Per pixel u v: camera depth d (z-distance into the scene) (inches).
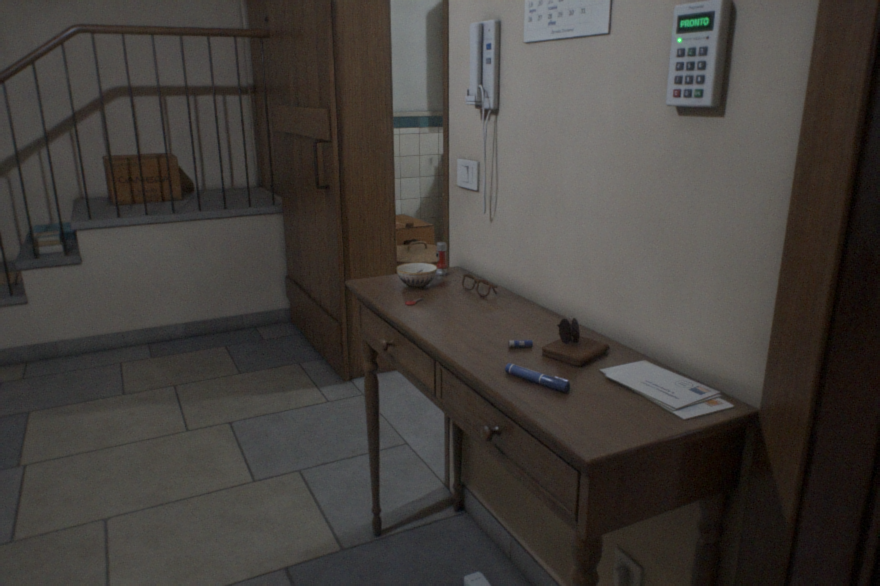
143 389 124.02
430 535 82.97
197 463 99.31
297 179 136.18
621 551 59.33
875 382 42.22
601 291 57.37
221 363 135.57
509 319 61.55
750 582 46.25
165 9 161.84
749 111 42.07
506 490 77.46
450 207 80.53
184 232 144.27
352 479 94.96
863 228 37.56
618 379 48.12
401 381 126.72
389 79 116.04
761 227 42.42
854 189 36.83
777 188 41.04
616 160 53.52
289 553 79.90
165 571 77.05
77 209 148.62
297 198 138.21
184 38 165.24
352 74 113.00
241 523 85.49
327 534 83.27
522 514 74.85
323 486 93.33
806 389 40.40
